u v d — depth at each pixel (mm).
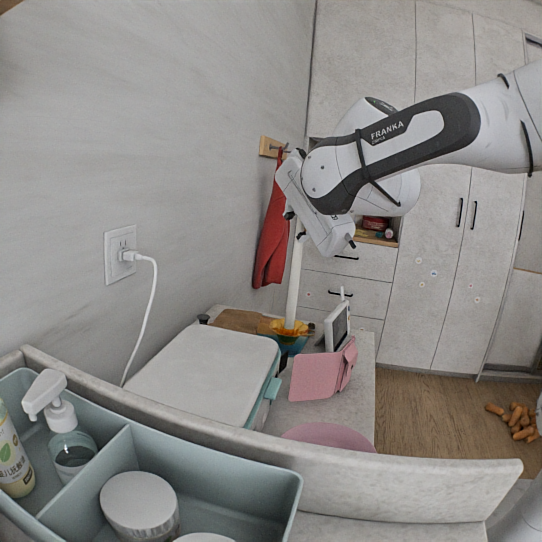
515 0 1328
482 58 1534
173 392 396
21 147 304
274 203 1255
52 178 367
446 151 295
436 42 1591
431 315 1987
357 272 2047
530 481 498
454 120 276
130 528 179
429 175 1811
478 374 1979
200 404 381
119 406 283
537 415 314
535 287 1806
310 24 1678
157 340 704
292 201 664
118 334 563
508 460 214
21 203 324
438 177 1799
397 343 2081
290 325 755
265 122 1200
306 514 261
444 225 1852
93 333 494
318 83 1842
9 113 271
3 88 250
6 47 230
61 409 219
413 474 225
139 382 403
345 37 1727
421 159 317
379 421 1649
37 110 311
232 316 832
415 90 1710
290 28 1295
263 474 231
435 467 223
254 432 265
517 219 1713
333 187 403
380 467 231
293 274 726
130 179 535
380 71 1734
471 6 1455
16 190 312
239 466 235
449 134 283
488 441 1409
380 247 1979
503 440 1394
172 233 708
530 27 1359
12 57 244
